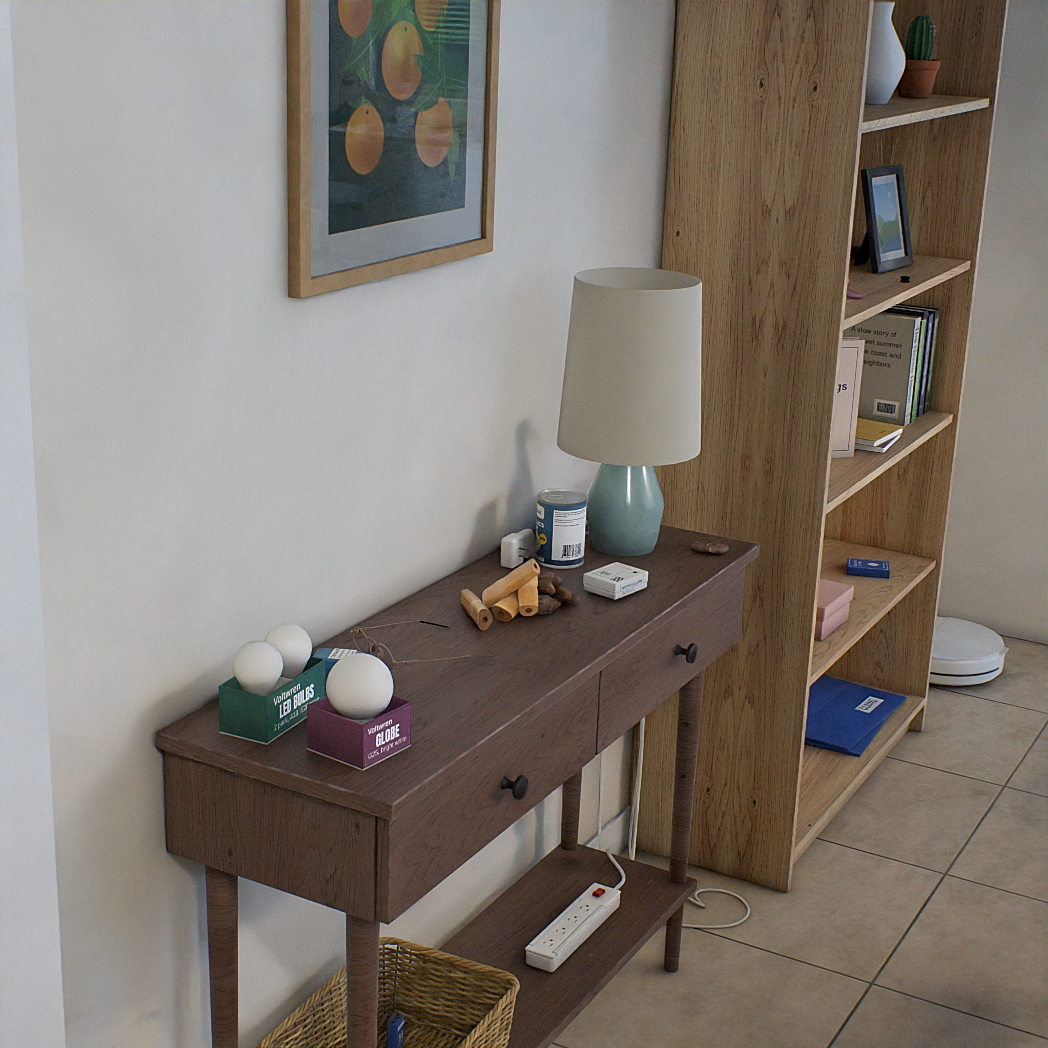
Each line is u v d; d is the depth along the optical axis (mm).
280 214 2142
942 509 3931
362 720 2051
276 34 2072
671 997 3012
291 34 2085
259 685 2078
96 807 2039
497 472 2758
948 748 4015
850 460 3468
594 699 2422
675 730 3395
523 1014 2638
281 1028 2368
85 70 1807
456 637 2426
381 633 2431
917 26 3533
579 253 2869
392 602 2547
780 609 3216
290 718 2120
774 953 3157
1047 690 4361
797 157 2980
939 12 3656
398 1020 2522
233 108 2027
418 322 2469
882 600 3696
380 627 2452
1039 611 4647
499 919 2895
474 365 2631
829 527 4078
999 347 4519
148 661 2075
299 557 2314
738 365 3132
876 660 4105
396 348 2431
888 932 3240
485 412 2688
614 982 3050
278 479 2240
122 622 2020
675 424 2674
